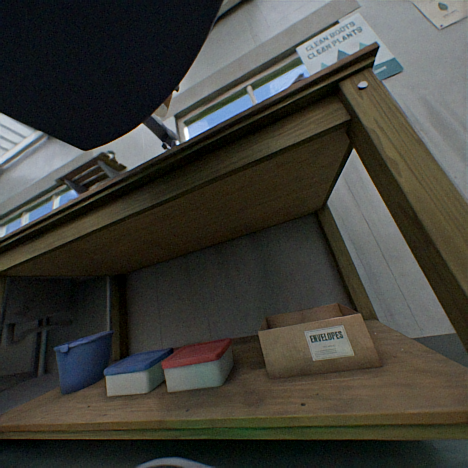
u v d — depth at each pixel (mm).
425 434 273
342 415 302
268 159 426
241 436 353
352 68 355
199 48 296
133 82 319
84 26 246
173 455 584
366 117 332
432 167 281
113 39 264
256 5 1487
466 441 425
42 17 231
